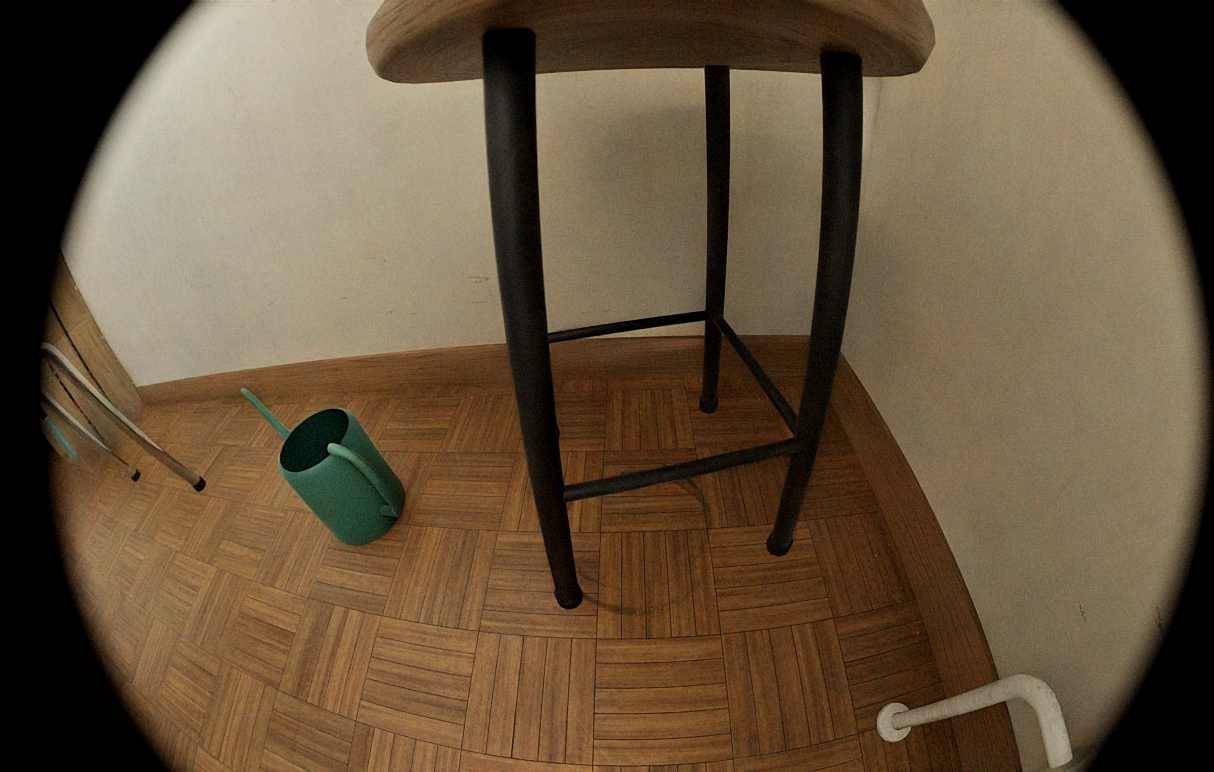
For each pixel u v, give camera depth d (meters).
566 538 0.291
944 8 0.179
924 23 0.076
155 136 0.256
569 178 0.426
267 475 0.482
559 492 0.258
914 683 0.262
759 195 0.436
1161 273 0.082
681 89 0.354
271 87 0.285
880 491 0.421
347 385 0.624
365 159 0.383
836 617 0.329
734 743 0.254
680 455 0.502
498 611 0.355
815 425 0.271
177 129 0.268
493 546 0.411
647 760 0.249
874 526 0.401
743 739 0.256
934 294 0.322
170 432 0.565
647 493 0.461
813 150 0.391
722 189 0.326
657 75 0.344
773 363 0.600
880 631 0.310
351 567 0.381
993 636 0.215
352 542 0.396
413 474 0.489
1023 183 0.180
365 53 0.291
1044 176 0.158
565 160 0.411
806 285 0.519
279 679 0.264
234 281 0.470
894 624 0.312
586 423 0.551
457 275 0.508
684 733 0.265
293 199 0.400
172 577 0.319
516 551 0.407
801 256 0.489
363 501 0.380
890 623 0.313
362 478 0.375
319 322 0.544
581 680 0.305
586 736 0.266
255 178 0.365
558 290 0.530
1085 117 0.103
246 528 0.405
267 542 0.393
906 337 0.379
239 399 0.641
